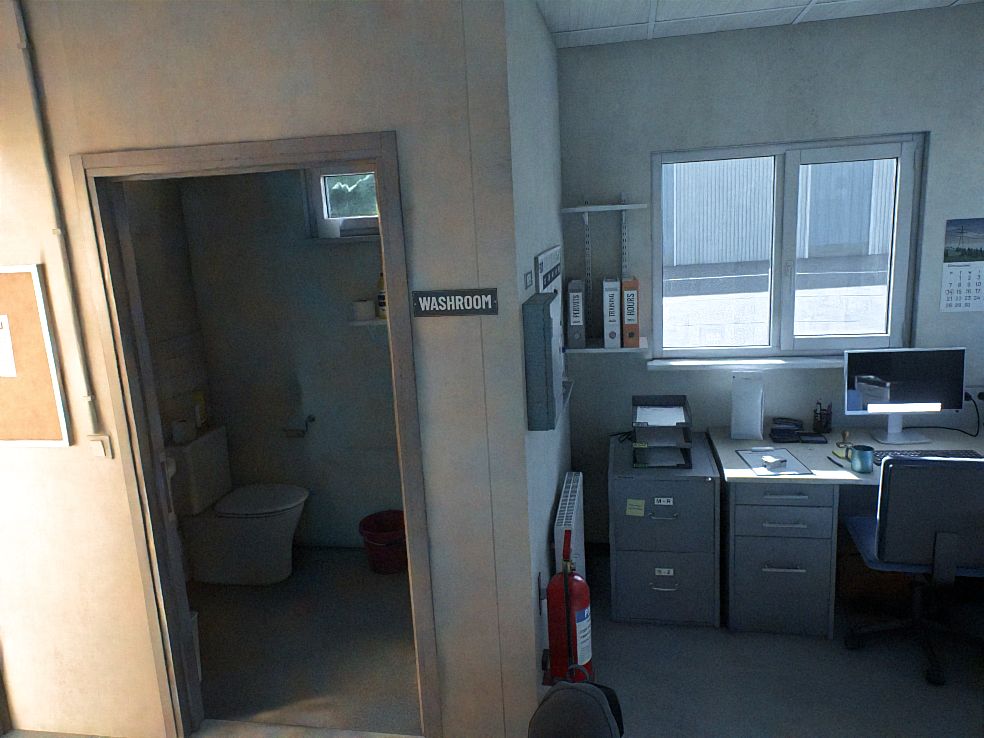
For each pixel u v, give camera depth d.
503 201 2.032
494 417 2.174
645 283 3.542
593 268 3.573
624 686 2.824
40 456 2.511
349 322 3.702
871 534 2.967
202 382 4.046
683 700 2.728
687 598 3.174
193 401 3.961
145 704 2.659
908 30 3.117
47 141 2.254
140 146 2.200
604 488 3.805
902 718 2.583
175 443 3.652
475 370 2.154
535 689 2.345
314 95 2.068
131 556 2.531
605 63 3.364
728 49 3.258
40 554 2.602
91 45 2.161
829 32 3.172
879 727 2.545
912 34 3.117
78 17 2.150
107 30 2.142
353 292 3.833
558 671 2.425
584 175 3.487
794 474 2.925
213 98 2.126
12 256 2.363
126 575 2.552
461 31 1.957
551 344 2.168
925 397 3.220
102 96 2.189
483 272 2.086
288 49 2.055
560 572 2.451
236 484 4.218
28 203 2.312
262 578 3.774
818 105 3.239
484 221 2.054
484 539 2.266
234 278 3.943
